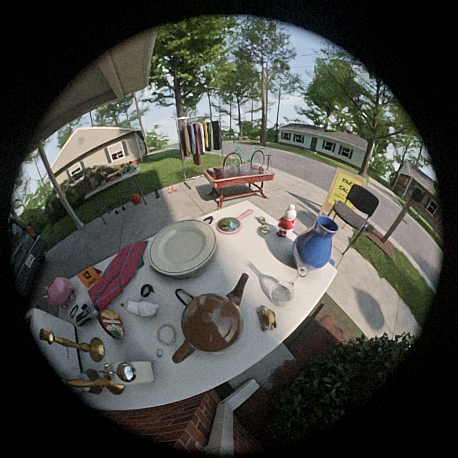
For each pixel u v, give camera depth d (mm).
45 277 808
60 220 2461
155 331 256
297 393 290
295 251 347
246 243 486
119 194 2978
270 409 308
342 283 975
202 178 3188
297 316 278
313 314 825
